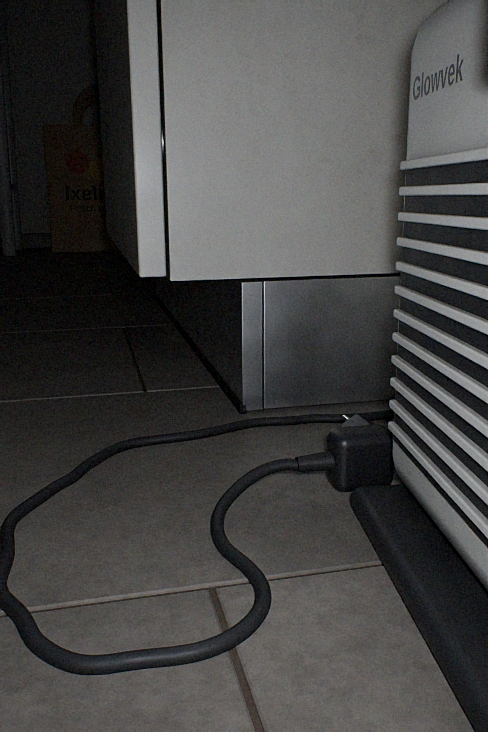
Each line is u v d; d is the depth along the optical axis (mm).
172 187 454
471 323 231
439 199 264
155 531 328
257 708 215
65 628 255
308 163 471
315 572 294
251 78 449
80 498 365
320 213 481
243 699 219
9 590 280
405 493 335
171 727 207
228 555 297
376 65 466
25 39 2076
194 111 446
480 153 220
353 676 228
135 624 257
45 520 340
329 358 510
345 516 342
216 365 595
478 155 222
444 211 259
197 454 426
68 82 2131
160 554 307
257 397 504
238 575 290
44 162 2170
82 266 1600
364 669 232
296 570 293
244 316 487
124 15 446
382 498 330
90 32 2112
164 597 274
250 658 238
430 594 250
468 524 246
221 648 237
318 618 260
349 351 513
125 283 1277
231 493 345
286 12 444
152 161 449
